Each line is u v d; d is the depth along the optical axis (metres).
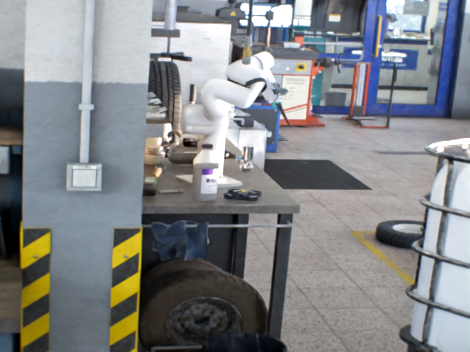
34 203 2.569
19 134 2.646
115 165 2.577
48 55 2.456
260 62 3.620
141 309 3.642
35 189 2.558
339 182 7.415
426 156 8.722
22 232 2.584
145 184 3.585
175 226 3.368
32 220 2.582
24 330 2.670
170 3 5.887
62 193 2.574
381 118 10.961
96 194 2.592
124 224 2.632
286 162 8.084
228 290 3.650
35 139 2.517
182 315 3.718
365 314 4.535
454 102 11.170
